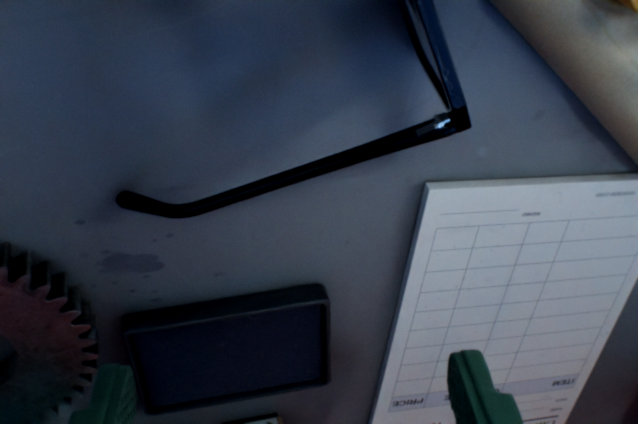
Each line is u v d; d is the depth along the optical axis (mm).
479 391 246
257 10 291
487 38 320
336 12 298
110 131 310
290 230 364
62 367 367
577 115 356
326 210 361
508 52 326
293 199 352
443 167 359
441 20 310
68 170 317
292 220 360
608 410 534
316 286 386
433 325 420
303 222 362
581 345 463
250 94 313
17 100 292
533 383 478
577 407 521
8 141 302
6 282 327
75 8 274
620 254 417
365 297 404
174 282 369
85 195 327
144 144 317
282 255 373
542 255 403
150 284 367
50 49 282
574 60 315
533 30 306
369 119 333
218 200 301
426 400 464
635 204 394
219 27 292
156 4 280
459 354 266
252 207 350
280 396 442
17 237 333
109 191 328
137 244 350
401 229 379
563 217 388
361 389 454
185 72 301
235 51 300
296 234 366
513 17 304
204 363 395
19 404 377
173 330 375
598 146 372
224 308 376
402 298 402
